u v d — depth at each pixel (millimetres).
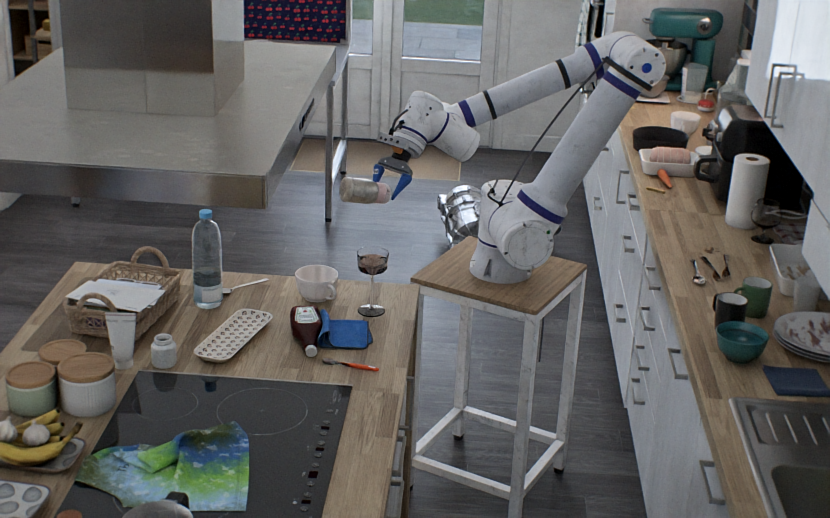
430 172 7090
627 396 4432
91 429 2696
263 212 6394
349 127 7579
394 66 7402
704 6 5622
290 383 2913
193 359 3013
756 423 2841
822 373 3076
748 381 3021
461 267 3860
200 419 2745
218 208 6422
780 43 3474
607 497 4095
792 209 4139
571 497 4087
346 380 2946
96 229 6089
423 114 3349
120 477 2517
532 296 3679
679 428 3309
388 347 3113
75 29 2177
